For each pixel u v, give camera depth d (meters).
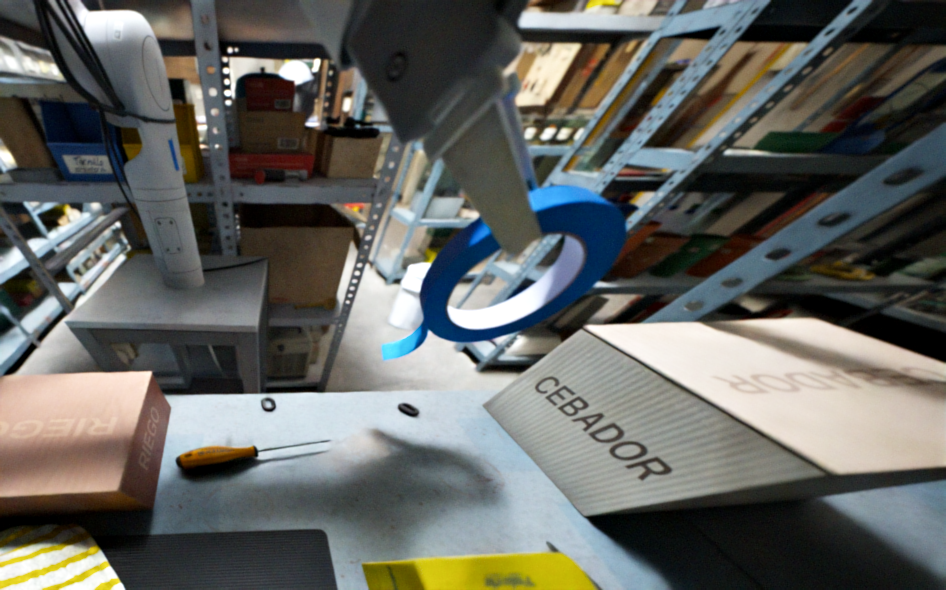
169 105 0.371
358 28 0.114
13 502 0.222
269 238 0.825
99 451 0.233
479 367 1.475
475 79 0.128
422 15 0.106
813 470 0.161
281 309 0.993
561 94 2.569
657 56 2.016
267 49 0.921
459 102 0.123
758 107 0.642
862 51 1.422
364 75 0.123
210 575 0.235
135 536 0.256
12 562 0.215
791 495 0.247
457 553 0.253
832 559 0.252
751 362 0.223
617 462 0.247
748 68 3.366
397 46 0.114
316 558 0.245
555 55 2.476
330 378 1.455
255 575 0.235
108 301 0.534
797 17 0.661
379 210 0.675
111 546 0.250
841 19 0.549
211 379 1.065
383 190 0.637
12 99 0.576
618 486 0.248
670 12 0.766
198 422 0.357
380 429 0.352
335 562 0.247
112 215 1.194
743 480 0.184
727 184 0.956
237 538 0.255
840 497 0.294
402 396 0.394
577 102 1.629
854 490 0.248
